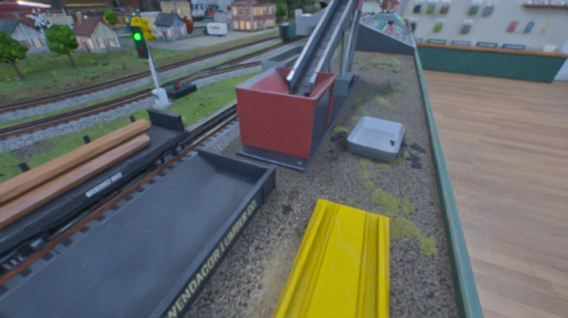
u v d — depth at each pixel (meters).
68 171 0.219
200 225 0.247
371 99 0.574
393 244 0.234
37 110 0.493
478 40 3.833
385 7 2.042
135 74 0.700
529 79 3.617
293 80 0.423
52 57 0.885
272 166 0.282
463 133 2.156
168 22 1.212
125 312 0.177
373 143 0.394
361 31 1.060
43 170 0.201
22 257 0.192
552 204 1.406
